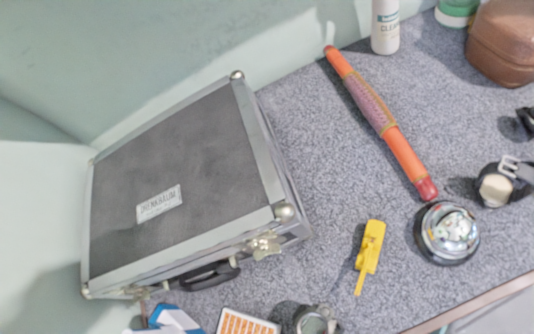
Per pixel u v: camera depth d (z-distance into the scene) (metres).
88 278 0.358
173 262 0.318
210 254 0.337
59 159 0.447
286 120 0.523
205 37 0.442
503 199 0.316
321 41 0.531
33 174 0.382
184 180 0.365
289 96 0.547
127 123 0.537
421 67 0.467
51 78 0.388
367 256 0.337
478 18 0.366
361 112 0.473
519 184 0.278
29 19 0.311
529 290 0.639
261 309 0.392
